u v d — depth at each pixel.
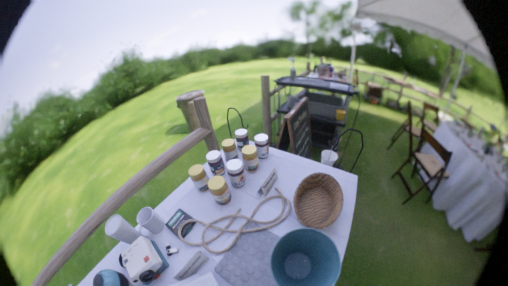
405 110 2.565
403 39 9.784
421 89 2.110
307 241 0.360
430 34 0.952
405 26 1.301
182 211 0.533
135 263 0.297
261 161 0.741
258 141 0.682
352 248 0.847
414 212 0.849
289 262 0.360
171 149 0.856
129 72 8.086
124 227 0.364
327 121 1.361
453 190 0.540
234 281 0.333
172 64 13.933
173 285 0.276
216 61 19.343
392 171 1.290
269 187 0.586
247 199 0.573
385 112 2.595
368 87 2.851
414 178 1.133
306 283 0.283
